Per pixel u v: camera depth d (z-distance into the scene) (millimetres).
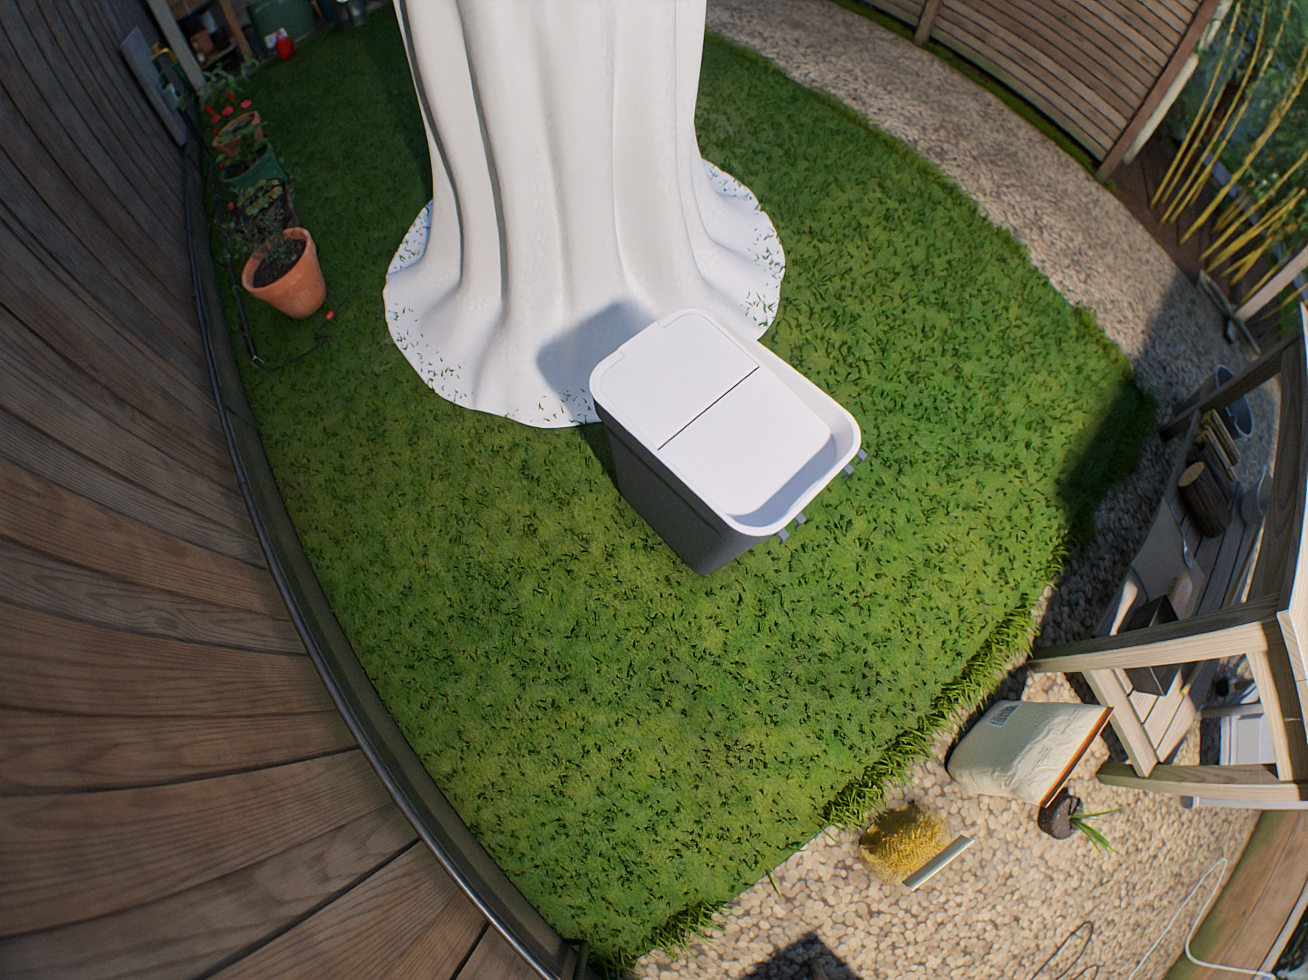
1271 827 650
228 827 393
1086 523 1134
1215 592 870
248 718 576
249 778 489
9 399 313
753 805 969
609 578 1120
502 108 704
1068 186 1681
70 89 460
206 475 842
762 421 716
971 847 909
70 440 439
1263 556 467
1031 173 1675
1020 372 1312
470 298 1227
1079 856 865
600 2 545
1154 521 937
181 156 1443
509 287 1099
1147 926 724
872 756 997
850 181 1543
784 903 890
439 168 1004
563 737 1013
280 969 293
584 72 653
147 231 918
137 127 964
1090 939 757
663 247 1108
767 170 1541
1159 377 1346
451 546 1136
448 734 1007
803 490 687
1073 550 1109
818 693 1044
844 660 1066
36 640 262
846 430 678
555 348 1233
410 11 540
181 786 367
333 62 1972
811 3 2174
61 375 452
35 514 326
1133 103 1267
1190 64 991
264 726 601
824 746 1008
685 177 1079
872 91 1786
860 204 1504
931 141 1674
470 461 1200
